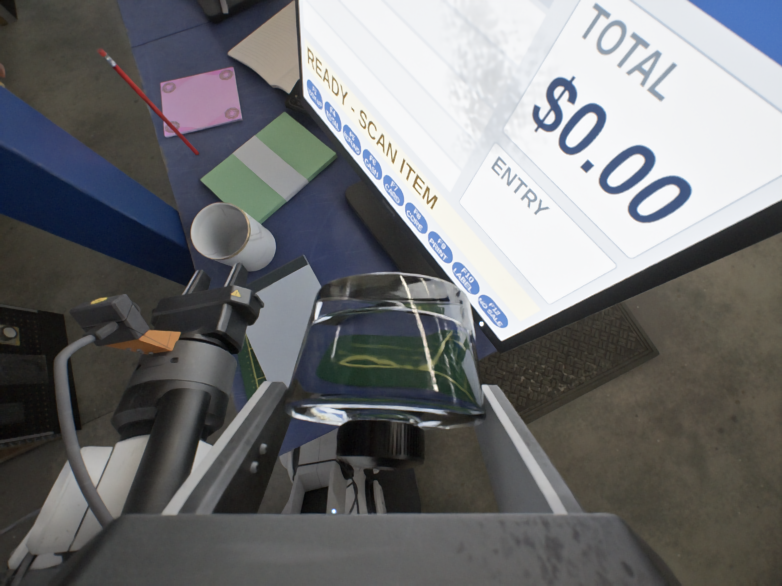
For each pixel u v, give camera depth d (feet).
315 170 1.780
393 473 3.836
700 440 4.360
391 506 3.740
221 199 1.744
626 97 0.551
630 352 4.696
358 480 3.128
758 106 0.440
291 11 2.135
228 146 1.883
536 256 0.867
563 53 0.594
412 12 0.816
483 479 4.286
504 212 0.884
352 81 1.160
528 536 0.165
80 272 5.261
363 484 3.325
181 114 1.936
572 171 0.683
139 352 0.875
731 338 4.730
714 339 4.732
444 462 4.354
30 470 4.442
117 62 6.548
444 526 0.168
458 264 1.170
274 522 0.166
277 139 1.846
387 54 0.956
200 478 0.229
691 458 4.301
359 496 3.108
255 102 1.971
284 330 1.533
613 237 0.680
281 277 1.621
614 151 0.603
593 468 4.294
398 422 0.312
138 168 5.809
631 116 0.558
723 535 4.051
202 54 2.093
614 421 4.450
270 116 1.938
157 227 1.532
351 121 1.293
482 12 0.677
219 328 1.031
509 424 0.308
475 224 0.999
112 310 0.742
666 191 0.568
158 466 0.679
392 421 0.310
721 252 0.549
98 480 0.684
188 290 1.213
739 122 0.461
